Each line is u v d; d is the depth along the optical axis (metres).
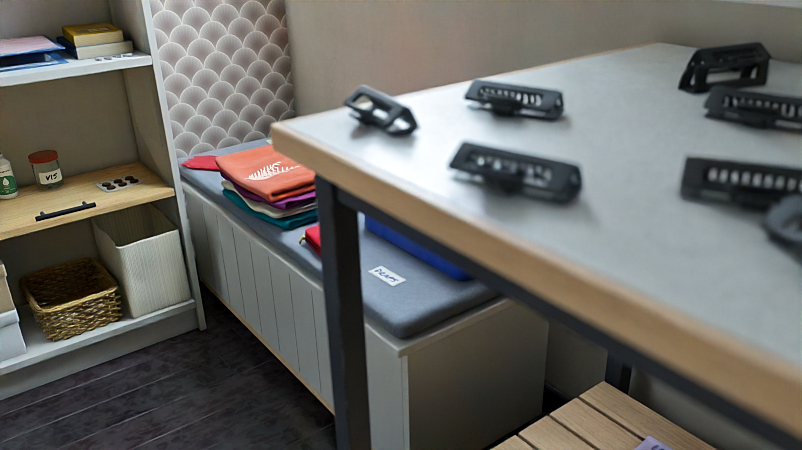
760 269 0.440
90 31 1.657
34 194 1.770
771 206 0.500
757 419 0.410
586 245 0.476
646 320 0.406
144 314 1.861
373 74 1.840
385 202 0.606
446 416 1.323
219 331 1.965
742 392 0.367
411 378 1.223
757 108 0.686
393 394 1.279
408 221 0.584
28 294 1.785
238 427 1.603
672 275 0.436
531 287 0.480
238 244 1.740
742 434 1.218
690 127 0.708
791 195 0.503
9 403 1.702
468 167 0.573
